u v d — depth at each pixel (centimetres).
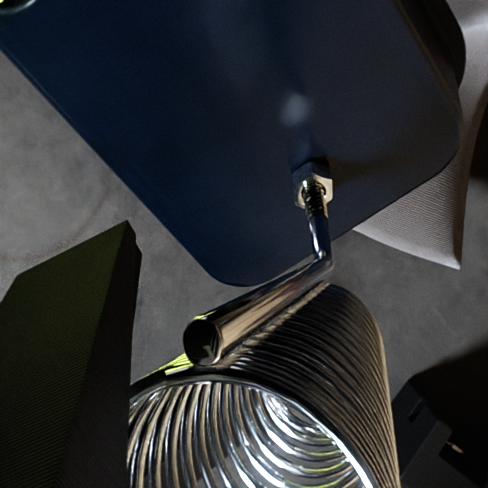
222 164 18.4
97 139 17.7
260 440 15.5
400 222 34.5
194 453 35.3
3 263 33.8
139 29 16.4
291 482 14.8
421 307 39.6
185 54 16.8
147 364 36.9
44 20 16.1
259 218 19.3
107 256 8.8
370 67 17.4
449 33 18.9
